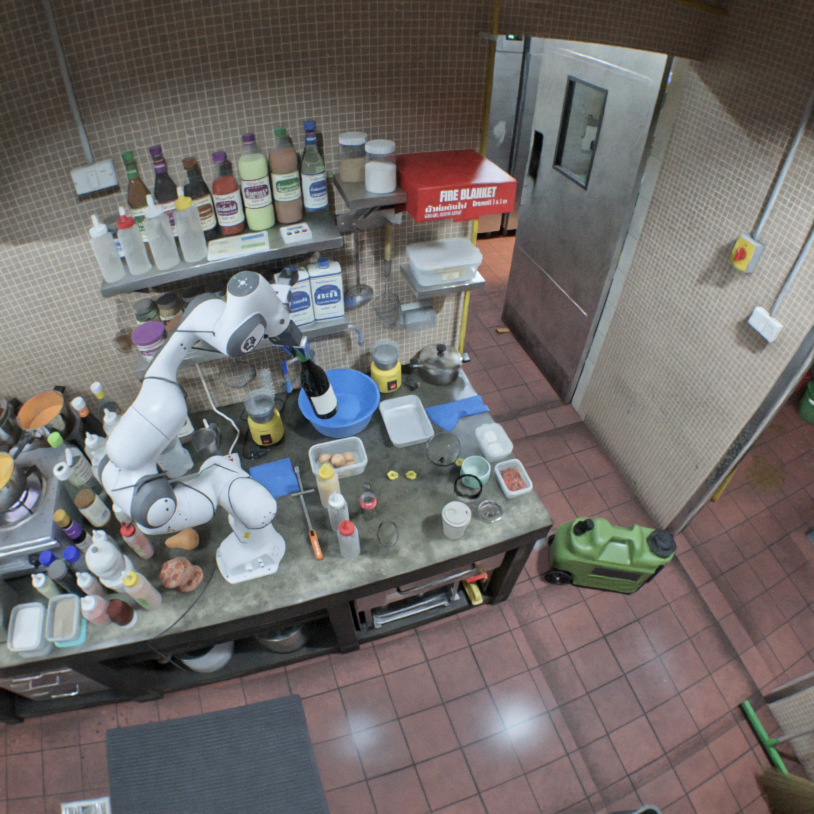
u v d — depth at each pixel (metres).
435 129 1.392
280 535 1.535
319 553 1.480
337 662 1.987
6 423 1.403
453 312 1.977
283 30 1.048
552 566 2.187
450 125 1.396
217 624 1.339
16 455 1.272
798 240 1.332
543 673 1.960
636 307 2.245
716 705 1.807
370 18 1.090
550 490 2.610
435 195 1.252
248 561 1.400
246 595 1.401
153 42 0.956
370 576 1.461
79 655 1.238
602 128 2.019
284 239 1.296
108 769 1.581
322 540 1.539
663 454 2.297
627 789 1.605
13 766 1.512
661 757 1.680
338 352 1.930
